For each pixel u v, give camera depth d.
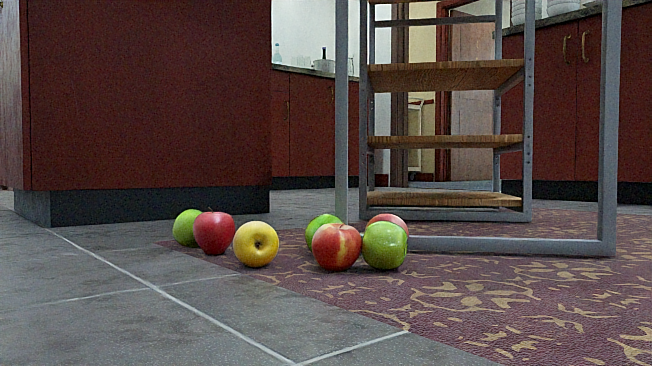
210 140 1.586
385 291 0.631
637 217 1.596
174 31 1.502
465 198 1.468
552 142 2.394
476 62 1.435
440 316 0.526
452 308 0.556
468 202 1.451
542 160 2.435
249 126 1.675
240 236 0.758
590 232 1.220
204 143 1.573
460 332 0.475
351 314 0.532
